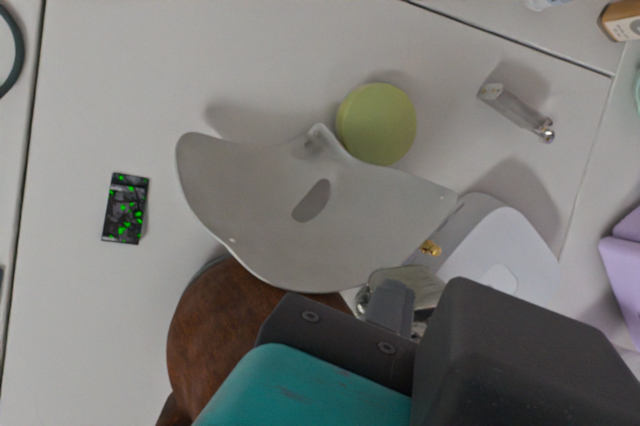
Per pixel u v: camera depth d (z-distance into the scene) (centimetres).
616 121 49.7
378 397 8.4
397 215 33.7
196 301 30.0
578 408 6.2
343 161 35.9
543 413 6.3
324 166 35.6
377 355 9.9
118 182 33.9
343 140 37.9
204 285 30.9
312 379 8.3
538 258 44.5
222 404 7.3
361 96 37.3
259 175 35.8
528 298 45.2
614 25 44.4
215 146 34.8
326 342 9.7
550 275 45.6
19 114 30.9
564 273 52.1
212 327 27.4
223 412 7.0
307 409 7.6
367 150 38.5
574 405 6.3
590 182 50.4
